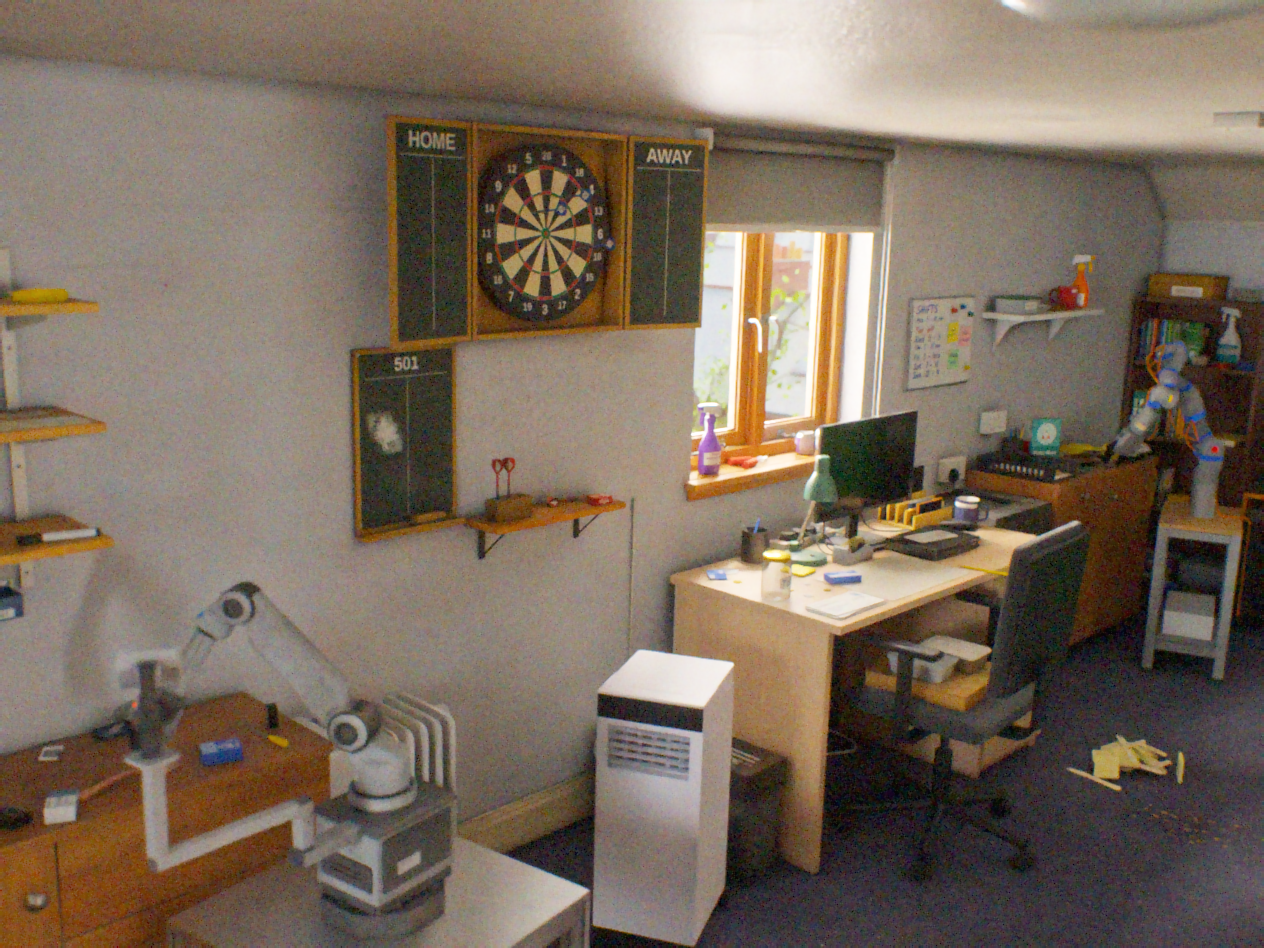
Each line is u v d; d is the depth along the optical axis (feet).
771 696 11.582
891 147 14.100
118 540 8.619
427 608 10.643
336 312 9.535
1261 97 8.136
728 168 12.333
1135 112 9.556
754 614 11.595
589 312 11.349
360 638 10.201
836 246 14.529
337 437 9.727
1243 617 18.802
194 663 7.430
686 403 12.554
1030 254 17.040
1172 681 16.578
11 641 8.218
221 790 8.056
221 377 8.957
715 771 10.158
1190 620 16.764
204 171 8.614
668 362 12.265
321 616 9.898
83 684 8.613
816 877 11.462
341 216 9.427
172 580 8.951
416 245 9.534
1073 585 11.505
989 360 16.730
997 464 17.039
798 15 5.243
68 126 7.933
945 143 14.525
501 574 11.176
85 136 8.017
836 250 14.537
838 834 12.263
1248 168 18.054
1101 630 18.546
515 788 11.750
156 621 8.916
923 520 14.308
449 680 10.951
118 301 8.343
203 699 9.284
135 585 8.760
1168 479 19.962
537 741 11.853
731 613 11.794
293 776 8.430
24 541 7.548
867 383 14.774
